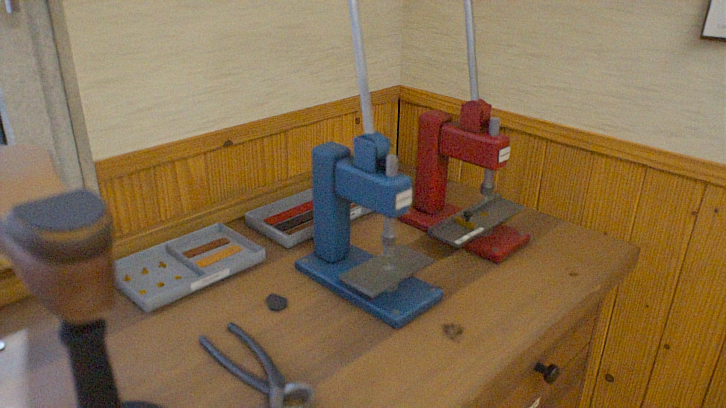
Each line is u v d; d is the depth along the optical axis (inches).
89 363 22.12
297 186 48.73
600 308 45.38
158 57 38.36
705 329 42.92
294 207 46.62
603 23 41.56
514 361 31.42
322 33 47.67
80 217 18.86
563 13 43.36
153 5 37.06
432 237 43.15
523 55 46.61
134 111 38.34
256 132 45.67
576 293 36.87
